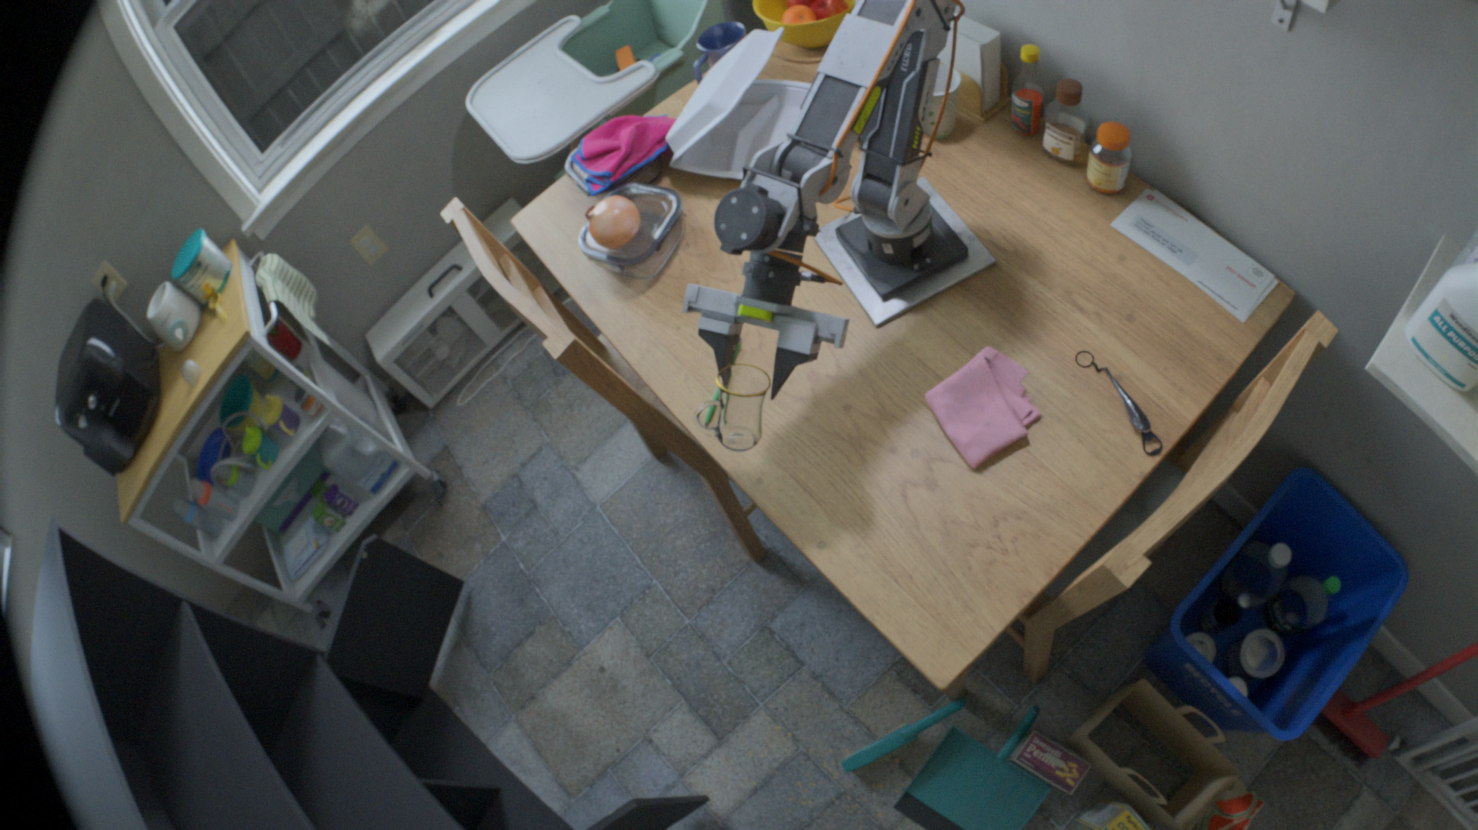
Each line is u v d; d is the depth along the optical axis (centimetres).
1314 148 85.2
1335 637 131.0
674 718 158.1
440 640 162.7
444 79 147.5
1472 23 53.5
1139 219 111.2
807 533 95.3
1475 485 97.9
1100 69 105.3
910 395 102.0
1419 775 135.3
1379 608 120.1
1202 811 118.5
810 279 82.0
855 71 75.4
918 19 75.5
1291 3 71.0
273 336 141.7
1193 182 108.4
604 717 158.6
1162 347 102.4
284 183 124.2
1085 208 112.9
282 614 171.8
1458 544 109.2
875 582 92.2
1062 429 98.5
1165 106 101.1
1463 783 134.3
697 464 126.1
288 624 170.4
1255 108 88.3
